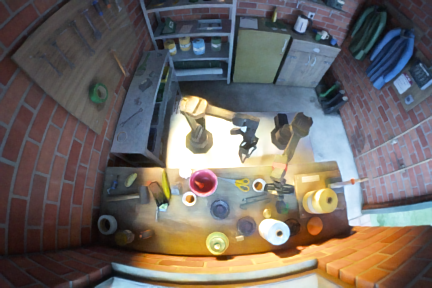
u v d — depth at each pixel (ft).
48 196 1.400
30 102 1.170
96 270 1.216
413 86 3.021
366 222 4.997
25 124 1.114
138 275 1.492
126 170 2.891
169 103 5.653
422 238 0.916
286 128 3.356
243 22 5.170
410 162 3.311
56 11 1.167
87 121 2.310
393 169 4.030
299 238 2.479
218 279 1.562
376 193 4.730
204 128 3.846
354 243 1.817
